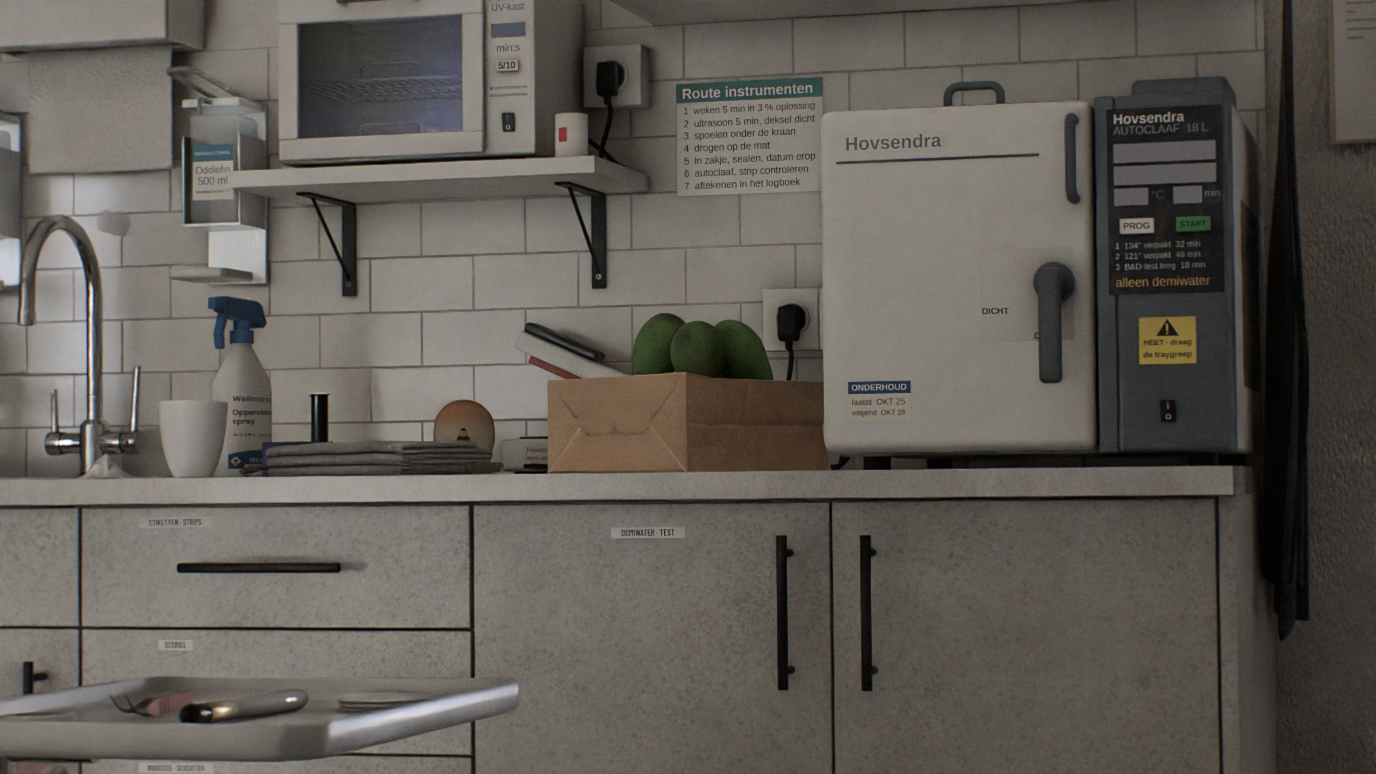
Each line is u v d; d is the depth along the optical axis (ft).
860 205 10.089
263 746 4.342
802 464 10.691
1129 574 9.763
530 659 10.345
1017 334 9.918
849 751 10.010
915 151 10.041
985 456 10.843
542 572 10.344
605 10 12.328
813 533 10.072
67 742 4.432
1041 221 9.910
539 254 12.373
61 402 12.981
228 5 12.819
